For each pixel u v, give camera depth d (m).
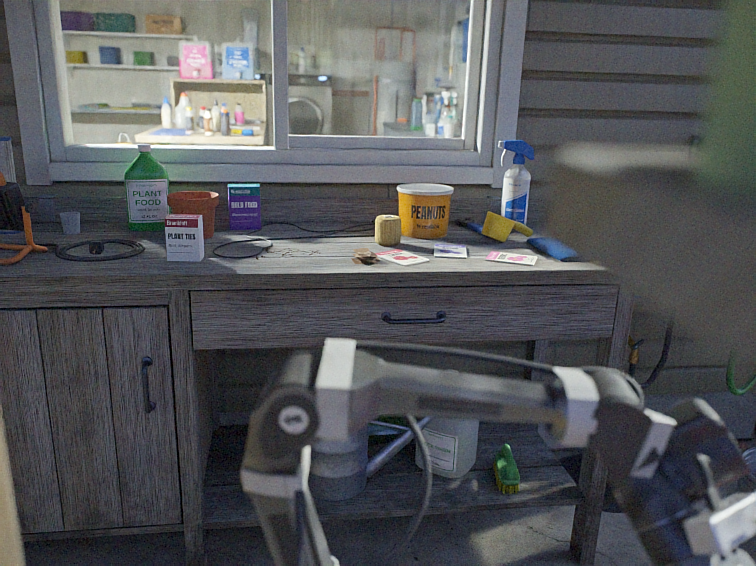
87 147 1.887
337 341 0.621
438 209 1.779
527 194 1.896
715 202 0.124
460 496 1.776
